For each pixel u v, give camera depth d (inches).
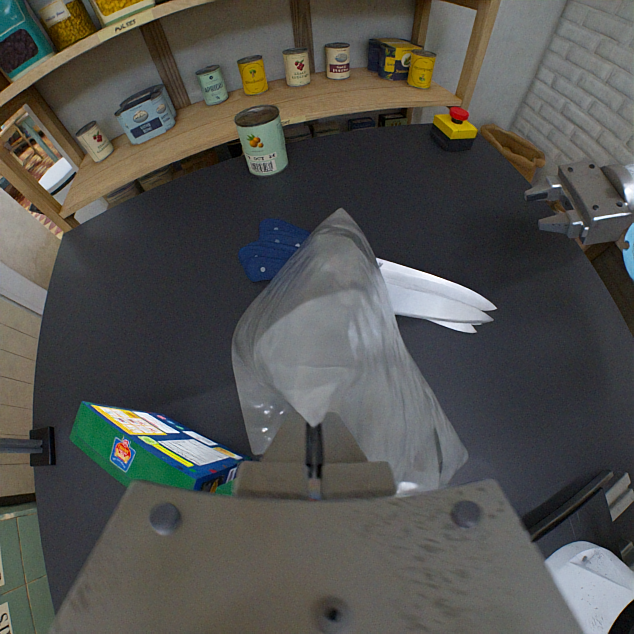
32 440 9.43
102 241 16.48
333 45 22.84
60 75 15.97
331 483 2.25
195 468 6.34
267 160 16.03
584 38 19.10
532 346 11.33
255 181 17.25
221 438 10.71
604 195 6.06
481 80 31.93
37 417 11.07
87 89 18.90
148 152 22.03
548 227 7.73
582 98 24.88
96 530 8.54
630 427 8.61
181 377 11.94
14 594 12.77
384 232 14.65
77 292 14.71
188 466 6.24
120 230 16.70
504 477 8.98
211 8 17.15
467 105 24.03
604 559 4.45
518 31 23.37
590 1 15.09
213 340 12.64
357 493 2.14
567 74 24.94
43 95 16.56
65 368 12.39
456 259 13.68
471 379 11.03
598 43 17.83
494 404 10.43
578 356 10.76
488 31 15.60
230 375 11.89
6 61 8.13
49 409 11.30
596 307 11.78
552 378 10.52
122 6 9.52
